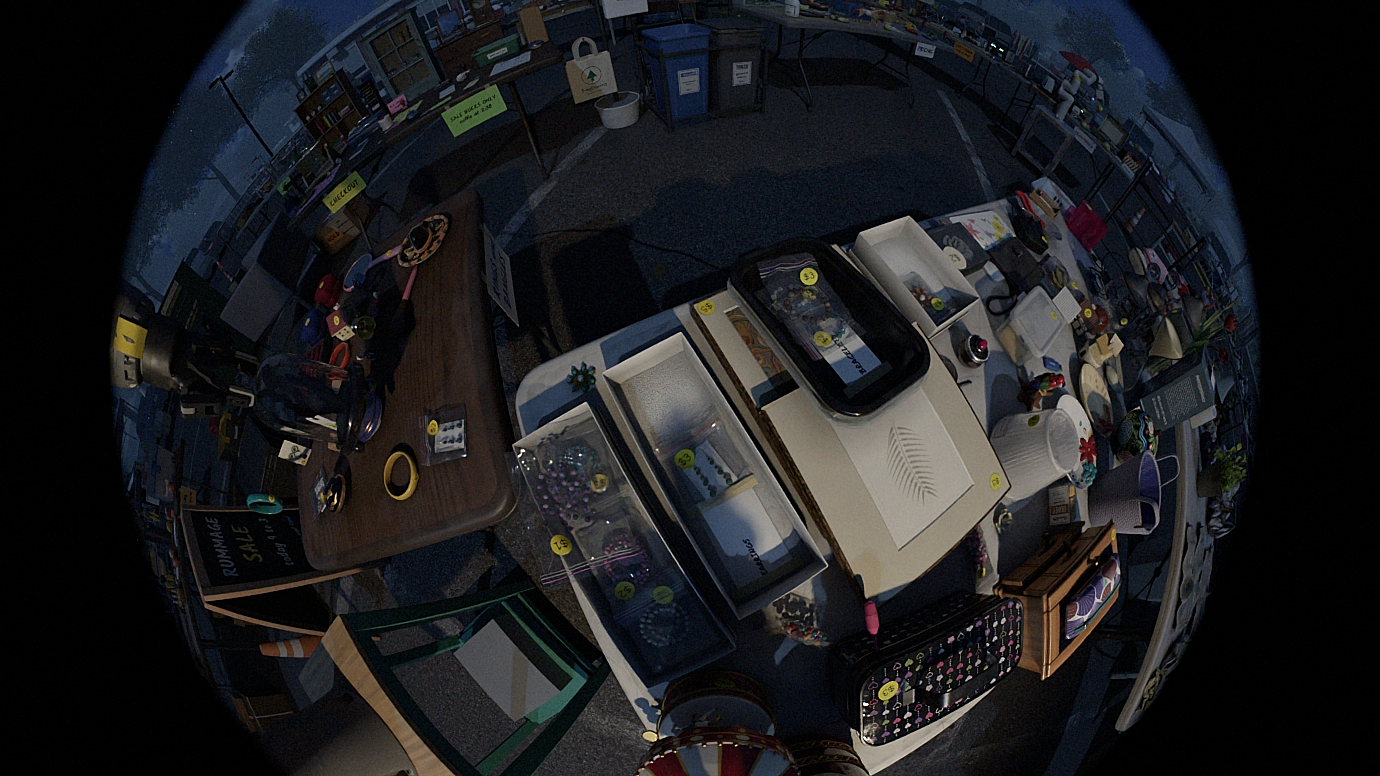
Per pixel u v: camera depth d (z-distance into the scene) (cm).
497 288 62.8
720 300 45.4
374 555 35.8
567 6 237.1
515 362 131.2
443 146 230.5
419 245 57.3
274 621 33.5
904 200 157.5
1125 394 34.9
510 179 185.2
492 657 66.2
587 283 143.8
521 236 160.5
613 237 153.7
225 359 15.0
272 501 24.3
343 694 18.6
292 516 76.8
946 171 171.5
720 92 178.8
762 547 34.7
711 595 33.7
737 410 42.1
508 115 235.2
